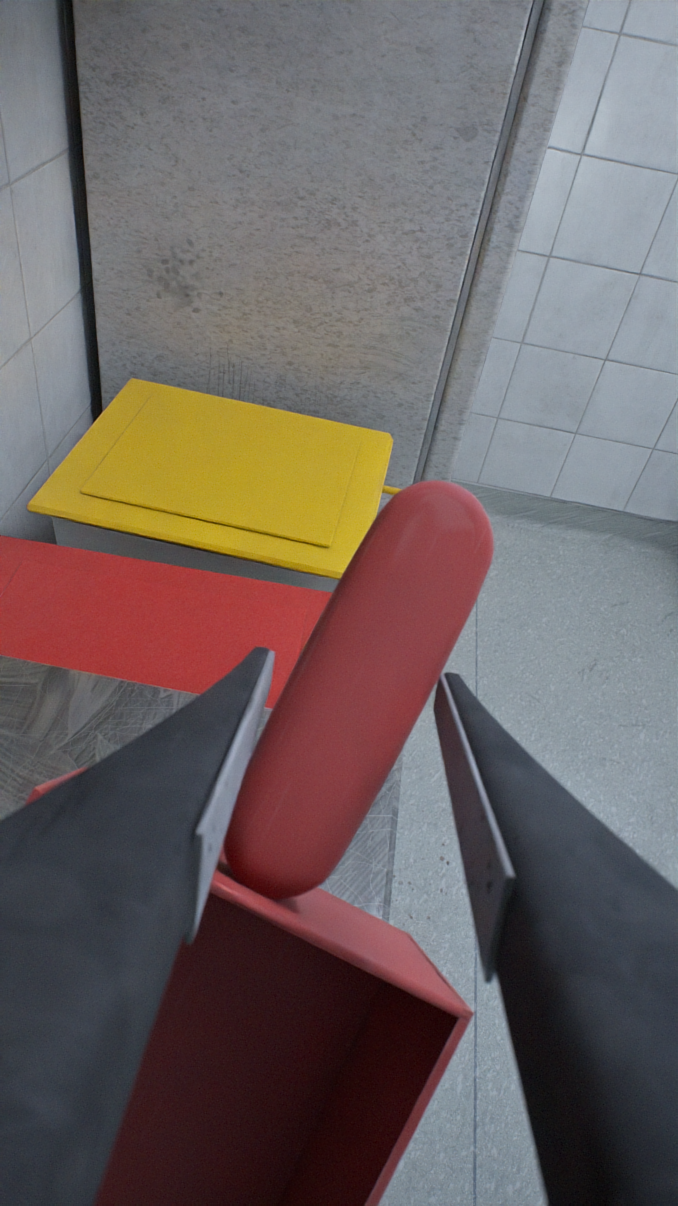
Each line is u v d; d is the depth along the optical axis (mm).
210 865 102
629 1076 63
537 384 1840
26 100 921
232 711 130
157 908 78
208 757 111
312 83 959
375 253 1087
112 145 1037
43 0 913
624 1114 60
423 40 914
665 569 2070
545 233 1614
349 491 1064
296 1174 176
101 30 950
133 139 1029
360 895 365
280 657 816
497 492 2065
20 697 419
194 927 95
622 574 2026
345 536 990
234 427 1133
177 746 113
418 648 158
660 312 1690
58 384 1178
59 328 1142
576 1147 62
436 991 144
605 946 79
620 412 1860
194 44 947
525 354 1795
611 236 1600
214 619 842
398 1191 993
